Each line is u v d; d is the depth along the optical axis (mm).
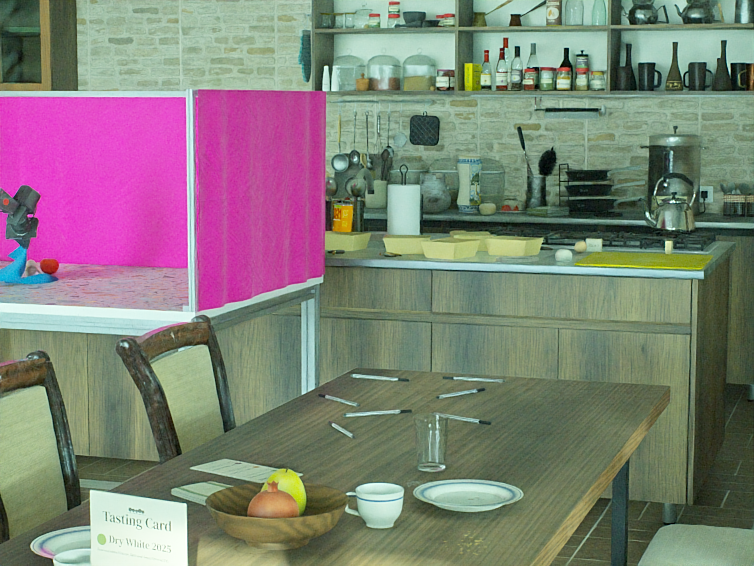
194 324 4010
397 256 5714
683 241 5996
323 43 8609
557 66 8387
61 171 5730
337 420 3570
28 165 5767
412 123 8606
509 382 4055
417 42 8615
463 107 8588
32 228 5120
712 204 8220
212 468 3092
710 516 5613
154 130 5598
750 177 8148
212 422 3963
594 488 2996
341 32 8490
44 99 5730
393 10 8471
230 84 9002
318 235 5313
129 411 6022
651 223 6183
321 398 3832
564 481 3003
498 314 5521
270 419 3579
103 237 5717
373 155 8753
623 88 8054
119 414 6037
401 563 2469
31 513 3283
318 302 5428
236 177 4642
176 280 5234
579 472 3076
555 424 3531
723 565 3414
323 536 2621
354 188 6088
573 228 7922
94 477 6173
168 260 5643
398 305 5634
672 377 5352
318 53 8541
